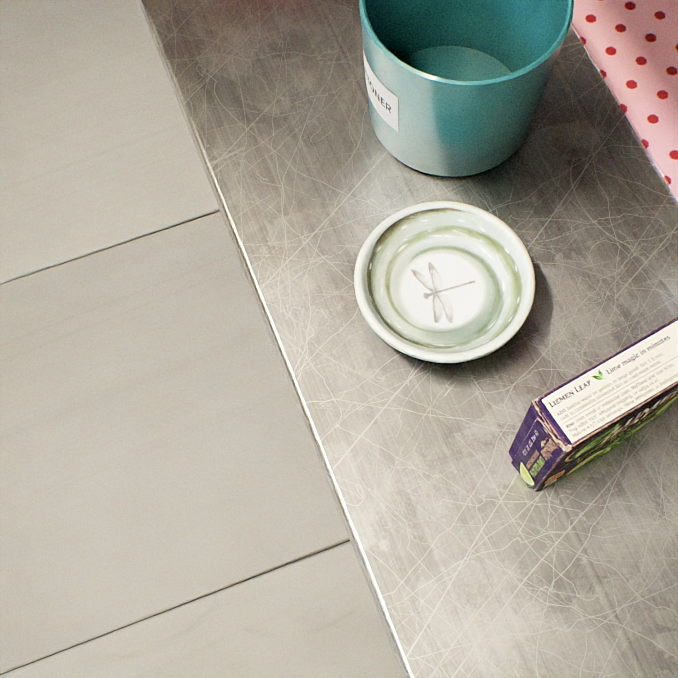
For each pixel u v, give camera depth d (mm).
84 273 715
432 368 465
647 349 388
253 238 494
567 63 533
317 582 627
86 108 771
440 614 421
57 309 704
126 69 785
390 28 502
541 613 421
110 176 746
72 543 639
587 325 473
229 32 544
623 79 526
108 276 714
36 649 614
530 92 448
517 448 429
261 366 685
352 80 530
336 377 464
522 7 487
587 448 397
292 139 516
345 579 627
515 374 463
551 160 509
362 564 436
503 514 438
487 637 417
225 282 710
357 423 455
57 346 693
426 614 421
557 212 497
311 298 480
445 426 454
